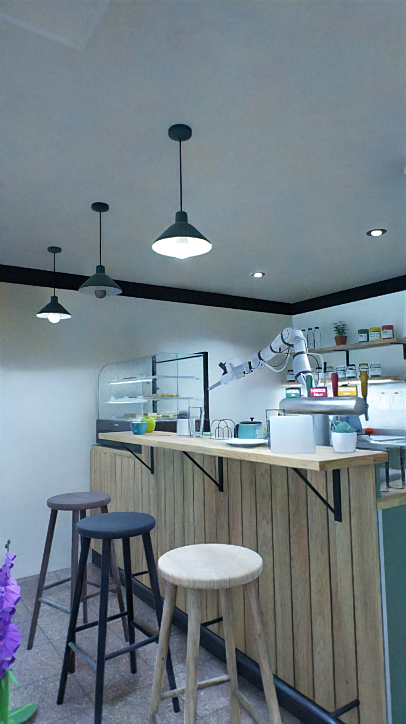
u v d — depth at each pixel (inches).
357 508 62.78
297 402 80.19
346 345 163.27
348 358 173.24
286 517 73.77
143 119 66.90
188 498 97.62
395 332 157.95
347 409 71.34
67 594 119.66
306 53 54.71
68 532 139.91
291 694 62.98
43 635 98.77
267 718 71.75
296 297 186.89
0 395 132.30
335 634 65.23
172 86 60.00
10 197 91.33
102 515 81.29
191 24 50.17
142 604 112.90
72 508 90.47
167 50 53.82
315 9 48.54
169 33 51.34
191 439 87.78
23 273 137.89
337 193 92.40
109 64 55.87
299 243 121.80
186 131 68.70
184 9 48.22
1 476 130.85
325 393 76.71
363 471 62.15
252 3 47.66
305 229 111.78
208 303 174.26
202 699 76.61
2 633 65.25
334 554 65.76
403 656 61.67
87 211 98.74
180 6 47.85
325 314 183.52
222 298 178.07
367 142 74.10
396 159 79.60
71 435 142.61
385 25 50.81
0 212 98.38
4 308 134.66
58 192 89.57
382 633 59.95
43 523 136.14
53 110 64.44
